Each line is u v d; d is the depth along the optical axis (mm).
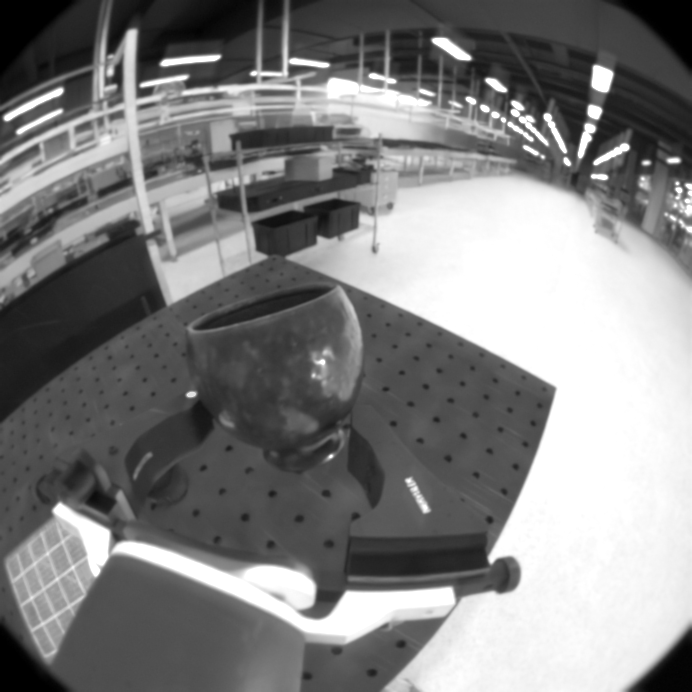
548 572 736
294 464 141
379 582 62
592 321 2018
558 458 1127
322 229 2230
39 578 159
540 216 4801
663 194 6678
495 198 5457
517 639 552
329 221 2147
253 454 406
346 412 131
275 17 2370
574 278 2649
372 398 491
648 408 1282
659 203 7107
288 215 2149
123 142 724
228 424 115
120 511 69
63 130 1202
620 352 1717
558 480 1042
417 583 63
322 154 3350
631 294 2581
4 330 472
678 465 907
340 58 5481
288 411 109
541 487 1030
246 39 3113
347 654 204
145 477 100
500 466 390
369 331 623
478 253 2844
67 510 59
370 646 212
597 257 3416
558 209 6014
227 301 706
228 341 101
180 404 128
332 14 2407
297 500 357
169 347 574
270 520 333
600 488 964
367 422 130
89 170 4496
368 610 55
